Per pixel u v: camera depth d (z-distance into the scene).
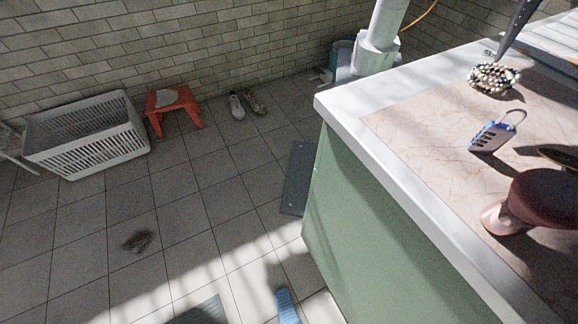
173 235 1.109
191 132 1.524
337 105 0.370
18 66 1.100
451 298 0.288
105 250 1.068
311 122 1.573
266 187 1.266
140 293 0.961
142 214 1.175
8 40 1.020
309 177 1.289
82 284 0.983
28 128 1.189
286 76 1.904
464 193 0.271
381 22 0.573
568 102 0.370
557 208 0.178
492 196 0.269
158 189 1.263
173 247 1.075
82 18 1.077
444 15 1.523
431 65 0.439
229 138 1.489
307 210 0.755
